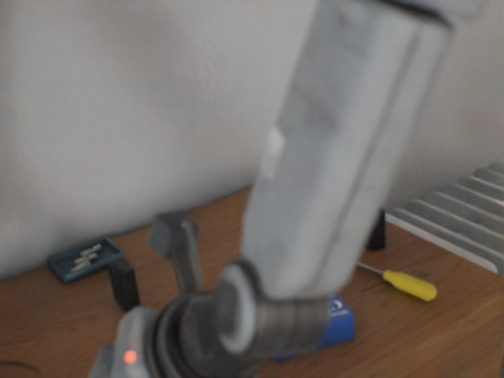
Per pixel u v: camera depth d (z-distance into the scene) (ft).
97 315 2.344
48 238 2.721
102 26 2.585
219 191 3.133
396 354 2.043
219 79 2.954
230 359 1.275
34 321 2.337
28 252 2.688
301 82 1.020
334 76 0.950
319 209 0.990
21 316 2.368
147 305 2.376
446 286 2.327
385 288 2.350
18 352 2.188
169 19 2.735
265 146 3.204
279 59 3.100
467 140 4.051
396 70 0.894
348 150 0.944
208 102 2.958
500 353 2.420
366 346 2.089
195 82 2.892
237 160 3.138
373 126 0.931
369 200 1.004
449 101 3.852
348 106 0.925
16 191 2.586
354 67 0.911
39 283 2.551
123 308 2.352
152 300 2.401
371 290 2.347
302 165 1.011
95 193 2.782
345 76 0.928
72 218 2.756
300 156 1.017
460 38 3.751
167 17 2.727
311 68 0.998
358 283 2.391
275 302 1.109
